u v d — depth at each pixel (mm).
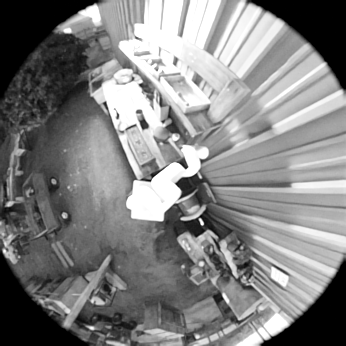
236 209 798
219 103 318
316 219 135
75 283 748
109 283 1092
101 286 849
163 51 430
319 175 124
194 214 1018
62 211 1145
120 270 1347
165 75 382
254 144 375
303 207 205
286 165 262
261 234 546
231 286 813
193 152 498
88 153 1518
